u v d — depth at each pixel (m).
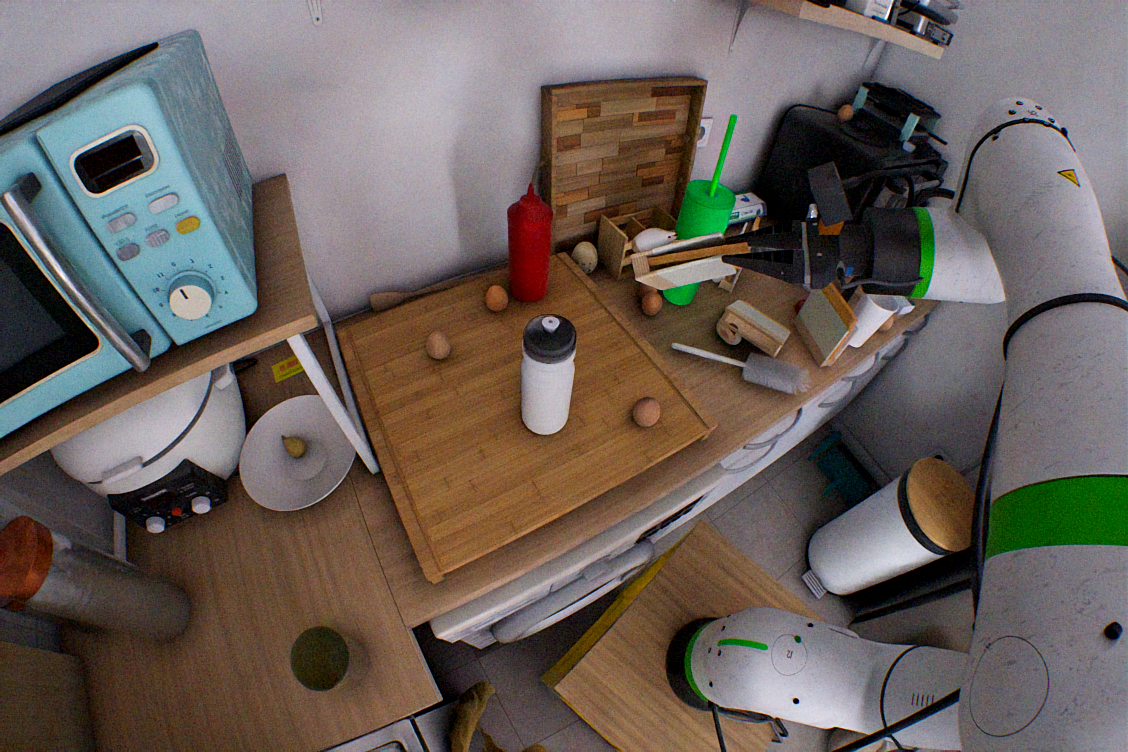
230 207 0.369
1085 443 0.126
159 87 0.220
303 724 0.458
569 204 0.929
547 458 0.662
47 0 0.235
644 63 0.760
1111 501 0.106
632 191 0.986
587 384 0.745
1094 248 0.158
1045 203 0.187
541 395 0.588
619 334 0.816
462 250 0.924
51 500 0.429
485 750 0.937
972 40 0.733
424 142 0.696
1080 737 0.075
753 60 0.858
